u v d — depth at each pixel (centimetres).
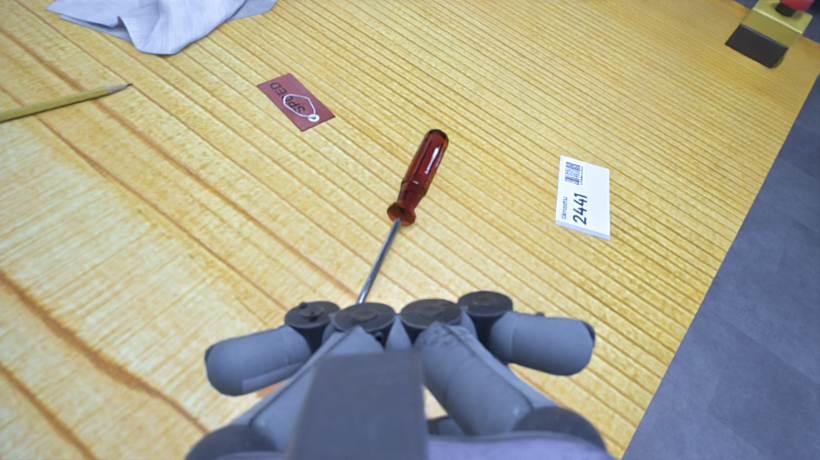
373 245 36.2
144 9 45.6
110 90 40.3
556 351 11.5
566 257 38.7
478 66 52.1
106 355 28.5
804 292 142.0
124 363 28.4
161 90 41.9
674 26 65.3
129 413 26.9
